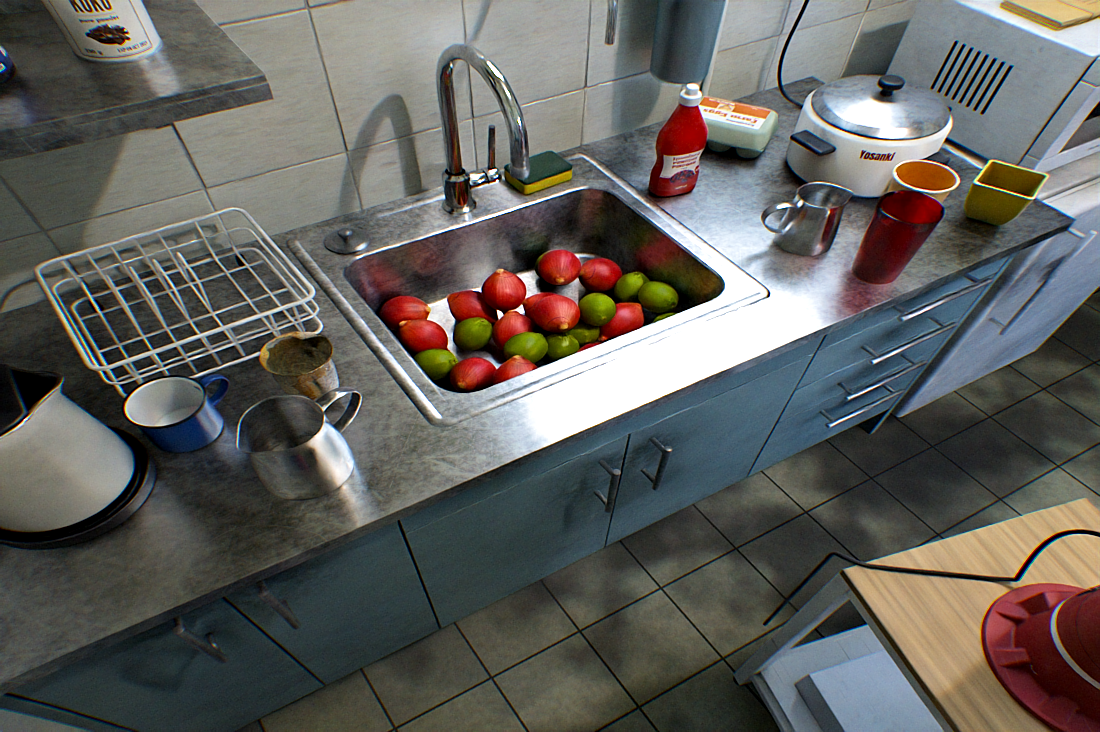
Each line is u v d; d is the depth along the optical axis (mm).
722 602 1736
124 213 1112
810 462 1986
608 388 1070
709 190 1371
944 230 1308
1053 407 2118
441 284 1376
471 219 1303
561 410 1044
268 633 1140
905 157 1275
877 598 1015
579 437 1035
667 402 1089
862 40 1622
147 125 789
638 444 1277
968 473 1973
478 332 1277
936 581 1032
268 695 1352
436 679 1616
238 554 899
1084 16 1317
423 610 1400
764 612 1723
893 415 2090
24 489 818
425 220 1299
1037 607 963
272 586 1025
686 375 1089
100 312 1028
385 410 1039
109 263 1164
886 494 1928
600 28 1265
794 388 1441
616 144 1459
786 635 1288
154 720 1187
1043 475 1974
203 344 1110
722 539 1838
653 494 1535
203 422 964
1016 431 2063
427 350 1248
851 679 1400
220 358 1094
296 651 1252
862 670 1411
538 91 1304
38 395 886
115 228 1124
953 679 949
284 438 993
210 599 884
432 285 1367
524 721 1565
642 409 1065
